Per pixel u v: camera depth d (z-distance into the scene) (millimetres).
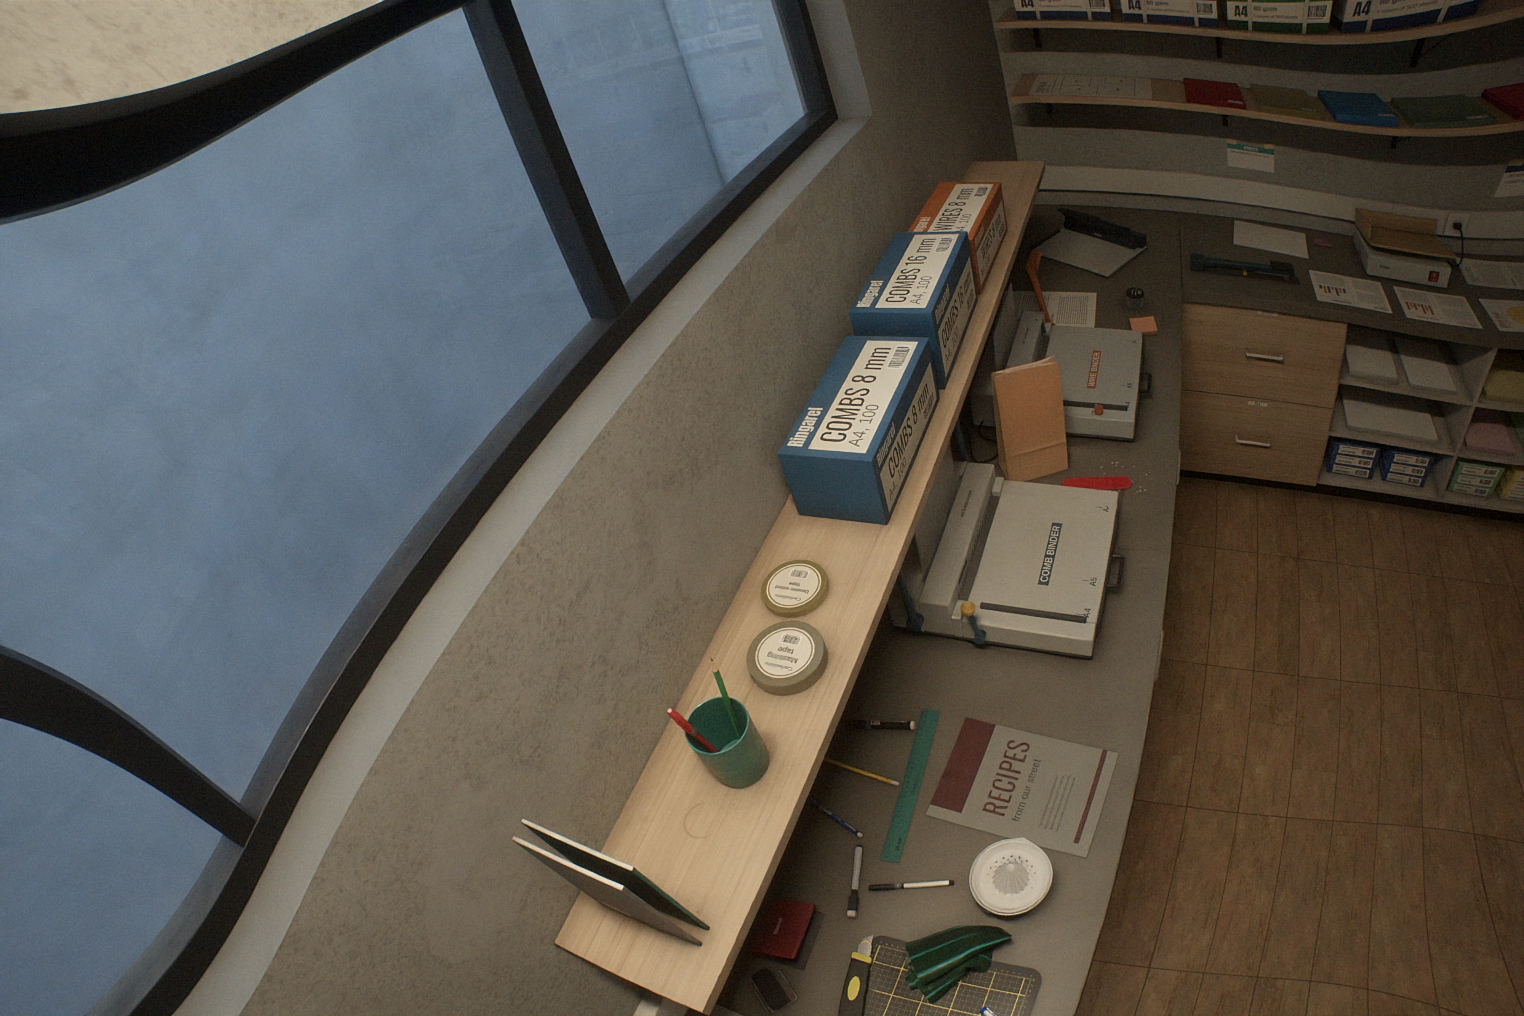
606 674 927
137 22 336
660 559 1005
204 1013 450
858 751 1464
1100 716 1378
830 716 1000
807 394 1333
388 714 651
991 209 1622
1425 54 1713
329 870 555
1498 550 2157
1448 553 2237
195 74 363
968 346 1475
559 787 861
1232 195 2396
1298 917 1654
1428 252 1881
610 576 916
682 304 1036
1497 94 1654
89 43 322
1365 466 2429
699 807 952
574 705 877
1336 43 1596
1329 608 2295
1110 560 1547
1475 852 1560
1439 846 1607
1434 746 1809
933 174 1825
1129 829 2036
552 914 854
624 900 736
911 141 1665
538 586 807
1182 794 2055
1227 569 2540
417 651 699
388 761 631
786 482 1300
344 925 562
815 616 1120
